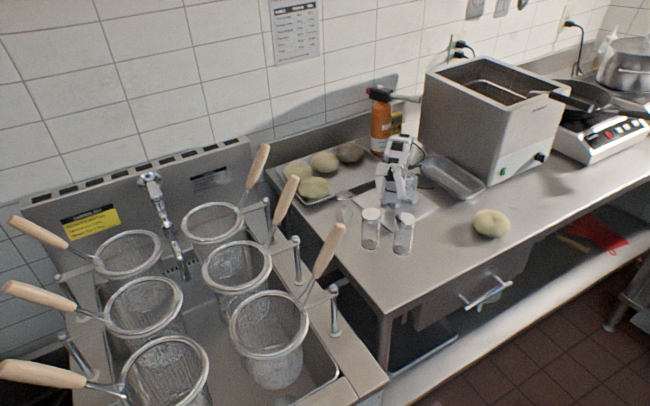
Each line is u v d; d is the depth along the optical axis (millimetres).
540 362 1761
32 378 620
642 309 1695
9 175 1071
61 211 1078
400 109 1602
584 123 1406
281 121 1388
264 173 1447
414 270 1057
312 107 1421
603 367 1738
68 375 661
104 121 1115
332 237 799
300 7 1214
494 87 1443
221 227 1197
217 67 1188
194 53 1137
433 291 1020
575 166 1380
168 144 1237
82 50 1005
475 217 1161
